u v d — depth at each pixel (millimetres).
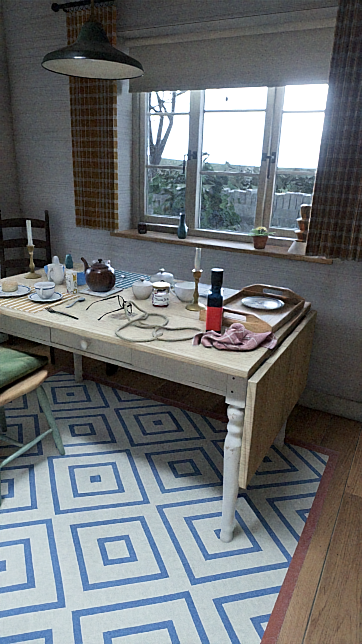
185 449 2176
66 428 2307
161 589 1454
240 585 1480
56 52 1373
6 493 1843
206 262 2681
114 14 2393
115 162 2648
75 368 2763
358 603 1440
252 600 1430
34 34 2800
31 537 1633
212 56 2437
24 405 2506
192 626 1342
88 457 2089
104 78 1673
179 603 1410
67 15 2518
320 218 2193
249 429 1379
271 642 1306
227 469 1529
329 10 2056
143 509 1788
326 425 2441
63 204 3084
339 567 1568
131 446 2183
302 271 2419
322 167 2140
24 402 2537
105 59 1359
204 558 1575
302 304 1920
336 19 1917
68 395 2634
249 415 1365
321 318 2444
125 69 1620
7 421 2347
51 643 1278
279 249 2532
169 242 2737
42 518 1723
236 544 1640
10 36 2892
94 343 1665
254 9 2161
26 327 1824
